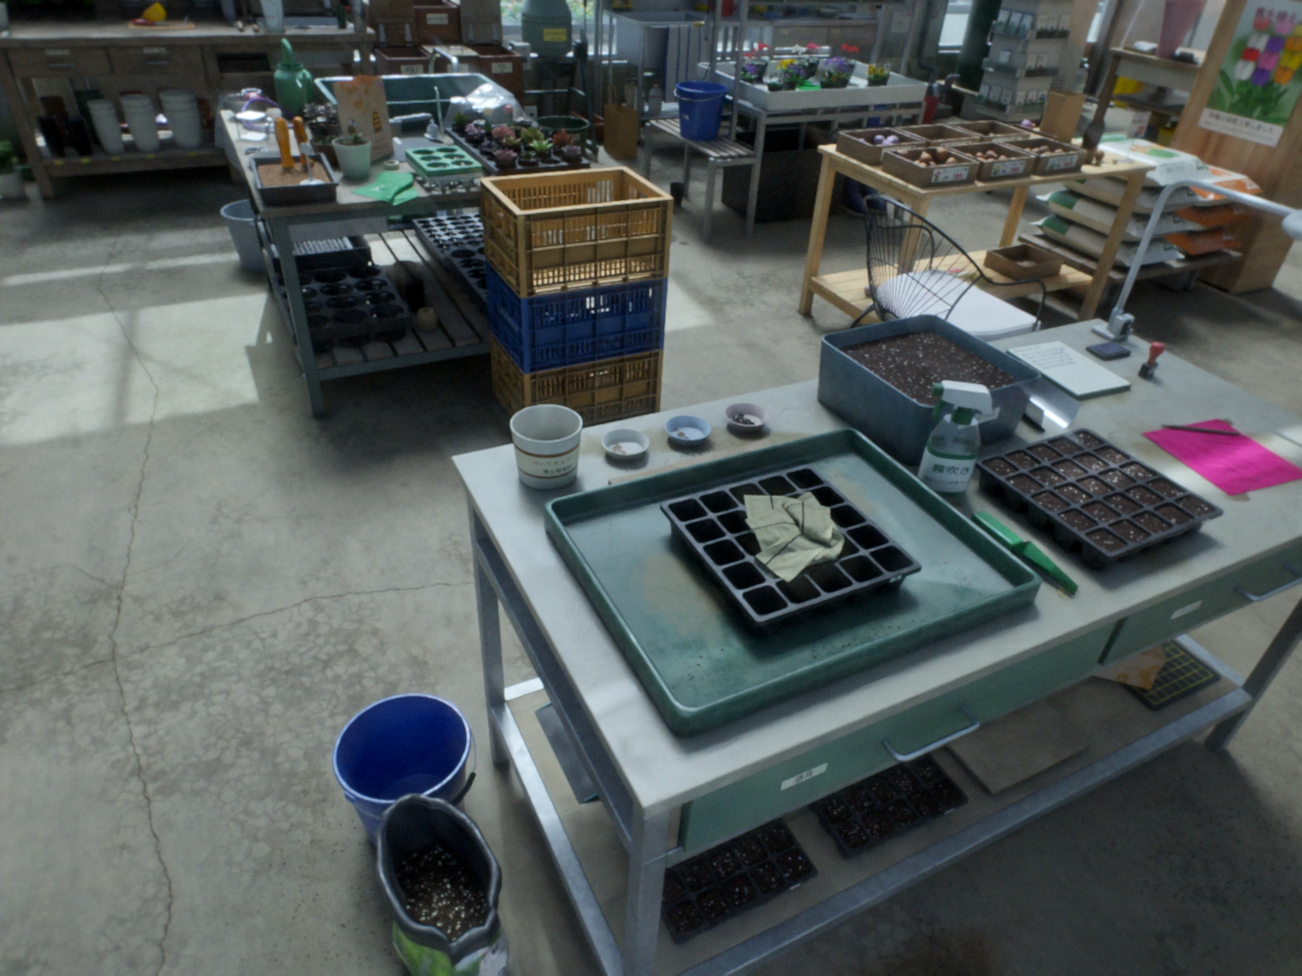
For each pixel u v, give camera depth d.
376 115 2.982
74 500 2.592
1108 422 1.703
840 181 5.106
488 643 1.693
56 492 2.618
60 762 1.861
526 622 1.381
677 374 3.454
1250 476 1.567
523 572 1.249
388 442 2.940
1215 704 1.914
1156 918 1.711
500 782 1.881
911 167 3.185
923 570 1.293
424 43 5.454
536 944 1.603
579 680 1.089
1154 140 6.627
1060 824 1.873
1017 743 1.766
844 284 3.798
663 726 1.038
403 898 1.407
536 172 2.916
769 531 1.241
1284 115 4.087
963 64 7.569
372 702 2.039
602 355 2.945
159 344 3.417
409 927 1.333
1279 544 1.408
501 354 3.080
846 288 3.762
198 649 2.142
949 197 5.654
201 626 2.205
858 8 7.109
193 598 2.285
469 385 3.288
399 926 1.348
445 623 2.262
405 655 2.164
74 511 2.550
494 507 1.370
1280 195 4.204
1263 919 1.722
